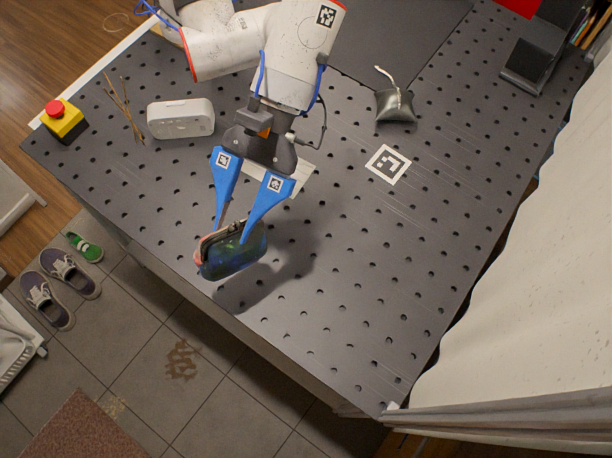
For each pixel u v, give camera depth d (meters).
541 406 0.253
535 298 0.470
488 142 0.970
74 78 2.049
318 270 0.844
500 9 1.144
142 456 1.425
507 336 0.509
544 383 0.335
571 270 0.412
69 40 2.147
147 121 0.890
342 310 0.828
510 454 0.704
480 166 0.945
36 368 1.530
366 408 0.750
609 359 0.265
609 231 0.380
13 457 1.406
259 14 0.599
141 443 1.450
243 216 0.883
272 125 0.565
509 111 1.006
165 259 0.843
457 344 0.702
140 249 1.480
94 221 1.763
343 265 0.849
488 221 0.894
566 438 0.231
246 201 0.896
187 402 1.510
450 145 0.963
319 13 0.511
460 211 0.901
